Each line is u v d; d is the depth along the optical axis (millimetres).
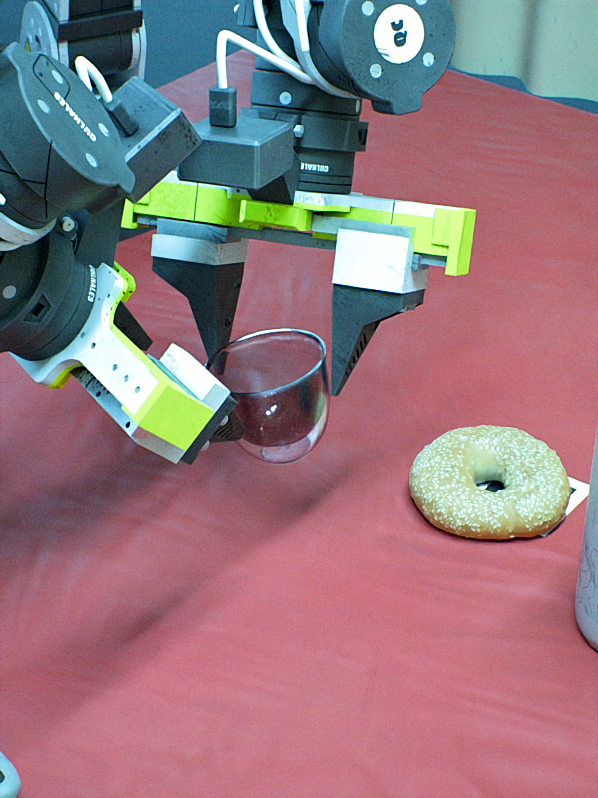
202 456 980
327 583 887
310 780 772
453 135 1344
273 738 793
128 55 1152
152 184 736
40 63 672
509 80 3237
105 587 883
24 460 976
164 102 731
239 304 1124
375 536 920
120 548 910
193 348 1078
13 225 672
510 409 1023
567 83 1400
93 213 688
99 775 773
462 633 855
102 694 817
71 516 933
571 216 1231
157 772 775
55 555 904
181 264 876
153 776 773
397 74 780
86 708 809
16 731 796
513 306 1124
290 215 835
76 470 968
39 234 686
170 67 3279
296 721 803
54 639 849
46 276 718
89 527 925
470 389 1041
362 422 1010
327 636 852
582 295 1136
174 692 818
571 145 1330
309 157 836
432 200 1251
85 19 1116
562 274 1160
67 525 926
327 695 817
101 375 727
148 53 3336
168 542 914
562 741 793
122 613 866
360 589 883
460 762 782
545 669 834
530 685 824
